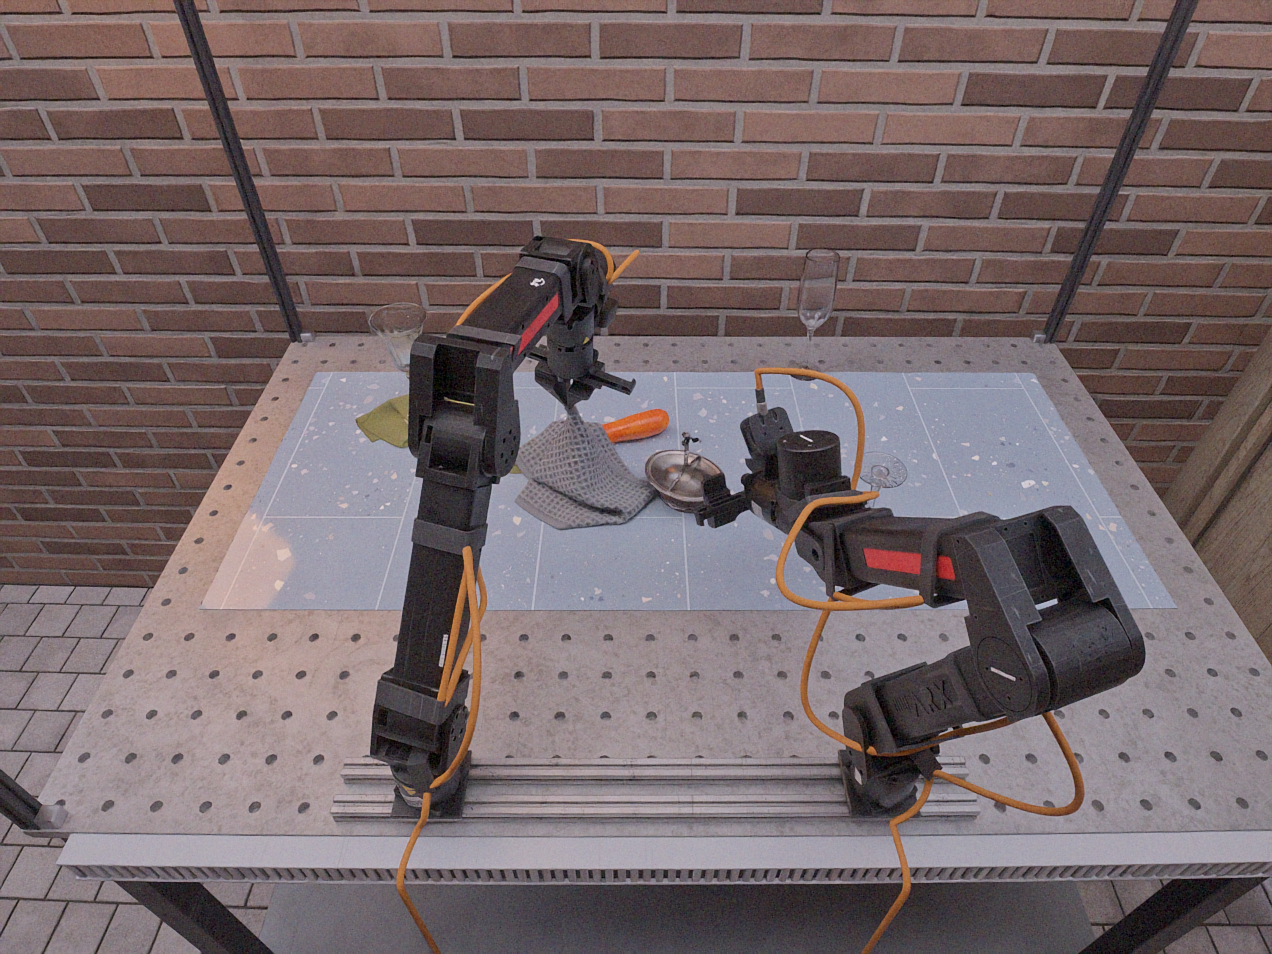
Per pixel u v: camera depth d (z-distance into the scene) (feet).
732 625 3.174
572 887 4.320
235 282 4.721
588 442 3.543
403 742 2.373
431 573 2.304
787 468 2.526
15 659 6.236
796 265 4.580
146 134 4.121
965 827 2.583
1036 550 1.705
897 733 2.229
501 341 2.210
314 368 4.447
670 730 2.838
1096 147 4.077
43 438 5.616
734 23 3.719
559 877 2.558
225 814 2.606
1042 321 4.803
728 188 4.272
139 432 5.560
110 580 6.730
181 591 3.288
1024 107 3.950
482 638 3.161
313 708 2.896
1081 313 4.758
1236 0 3.598
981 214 4.343
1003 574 1.608
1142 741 2.804
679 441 3.991
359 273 4.666
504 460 2.308
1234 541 5.390
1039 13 3.659
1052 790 2.674
